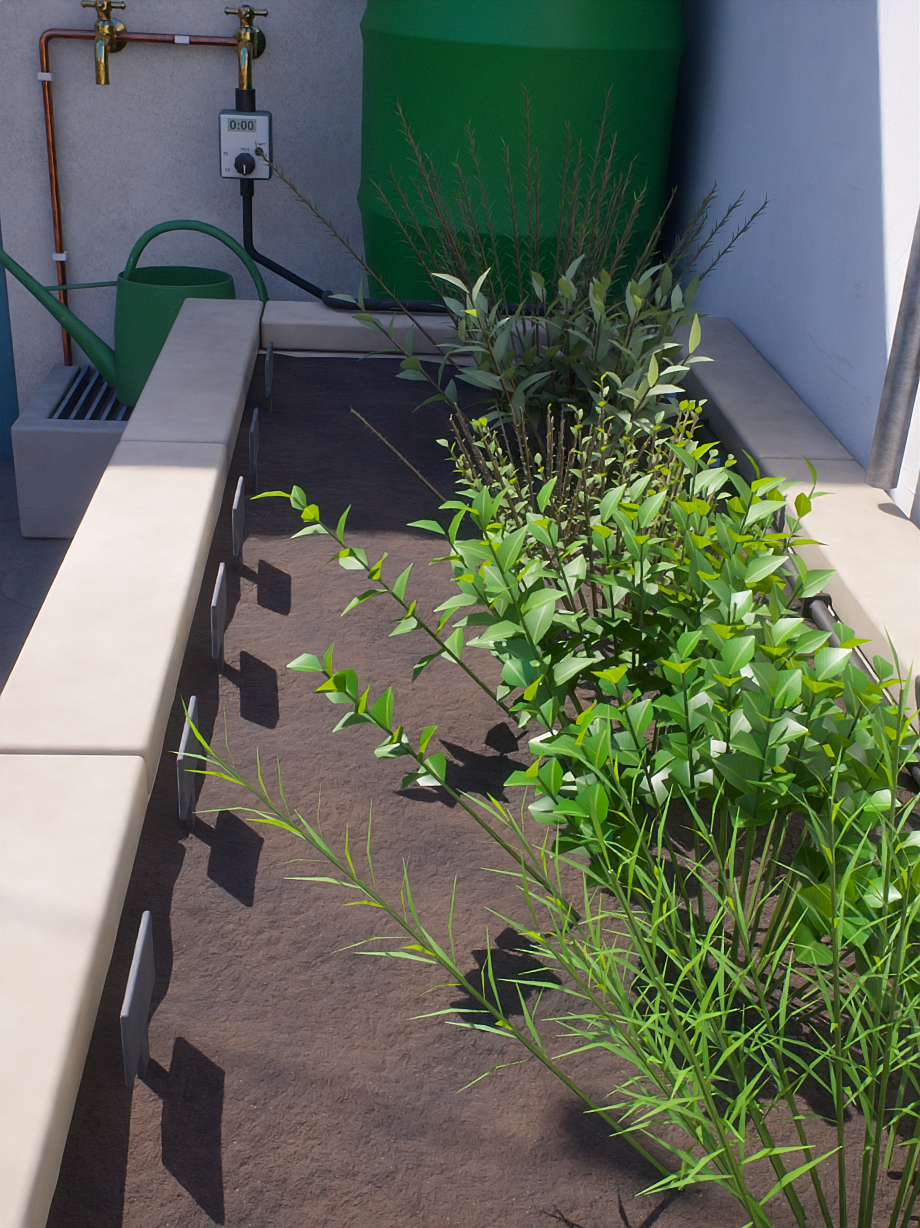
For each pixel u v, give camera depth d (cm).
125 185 240.9
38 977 66.7
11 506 243.7
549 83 190.6
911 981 64.9
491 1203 61.5
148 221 243.9
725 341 177.5
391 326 144.2
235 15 229.6
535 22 187.3
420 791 91.4
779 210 170.1
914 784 95.0
